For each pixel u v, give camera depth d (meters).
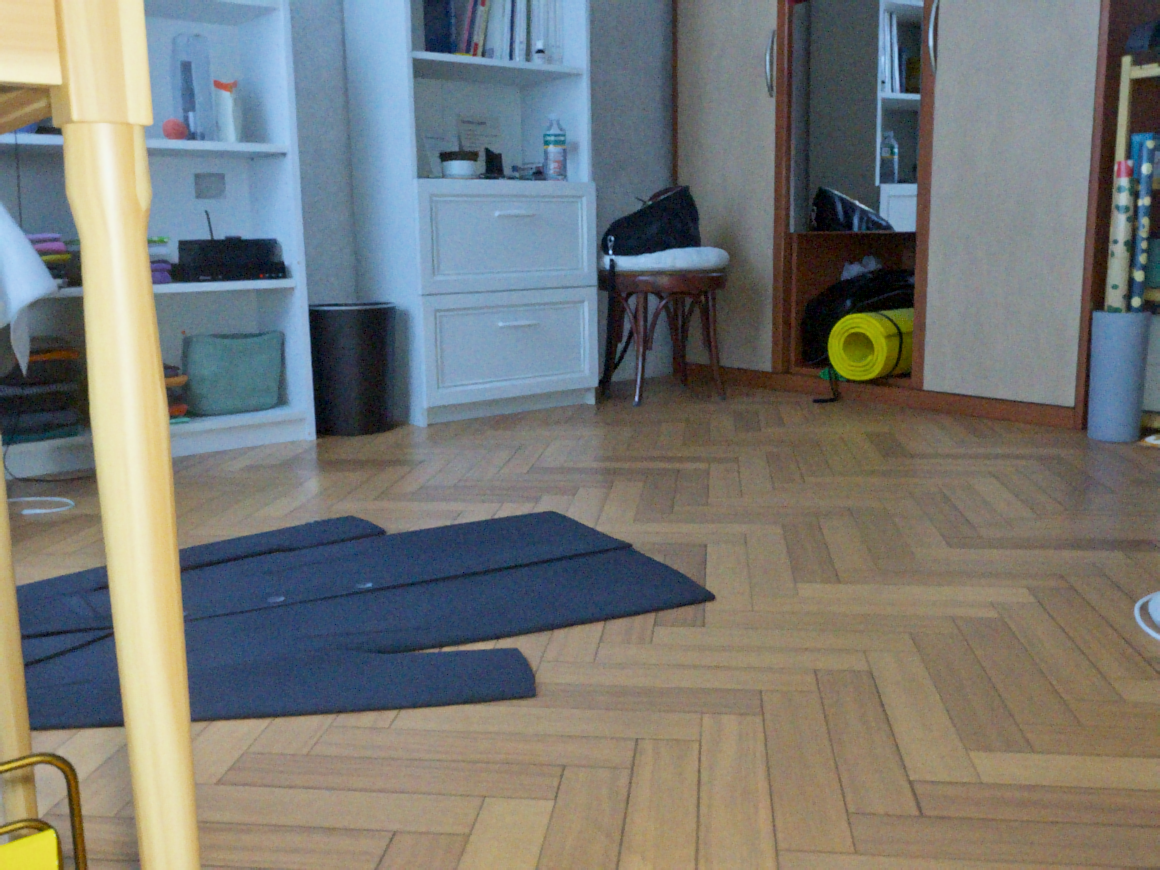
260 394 2.722
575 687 1.226
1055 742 1.077
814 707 1.165
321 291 3.055
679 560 1.693
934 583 1.565
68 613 1.470
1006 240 2.804
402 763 1.055
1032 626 1.391
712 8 3.495
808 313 3.400
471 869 0.877
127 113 0.475
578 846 0.908
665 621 1.429
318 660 1.266
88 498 2.162
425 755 1.071
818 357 3.400
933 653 1.307
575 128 3.155
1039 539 1.776
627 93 3.632
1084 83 2.599
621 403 3.260
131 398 0.493
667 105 3.747
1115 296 2.520
